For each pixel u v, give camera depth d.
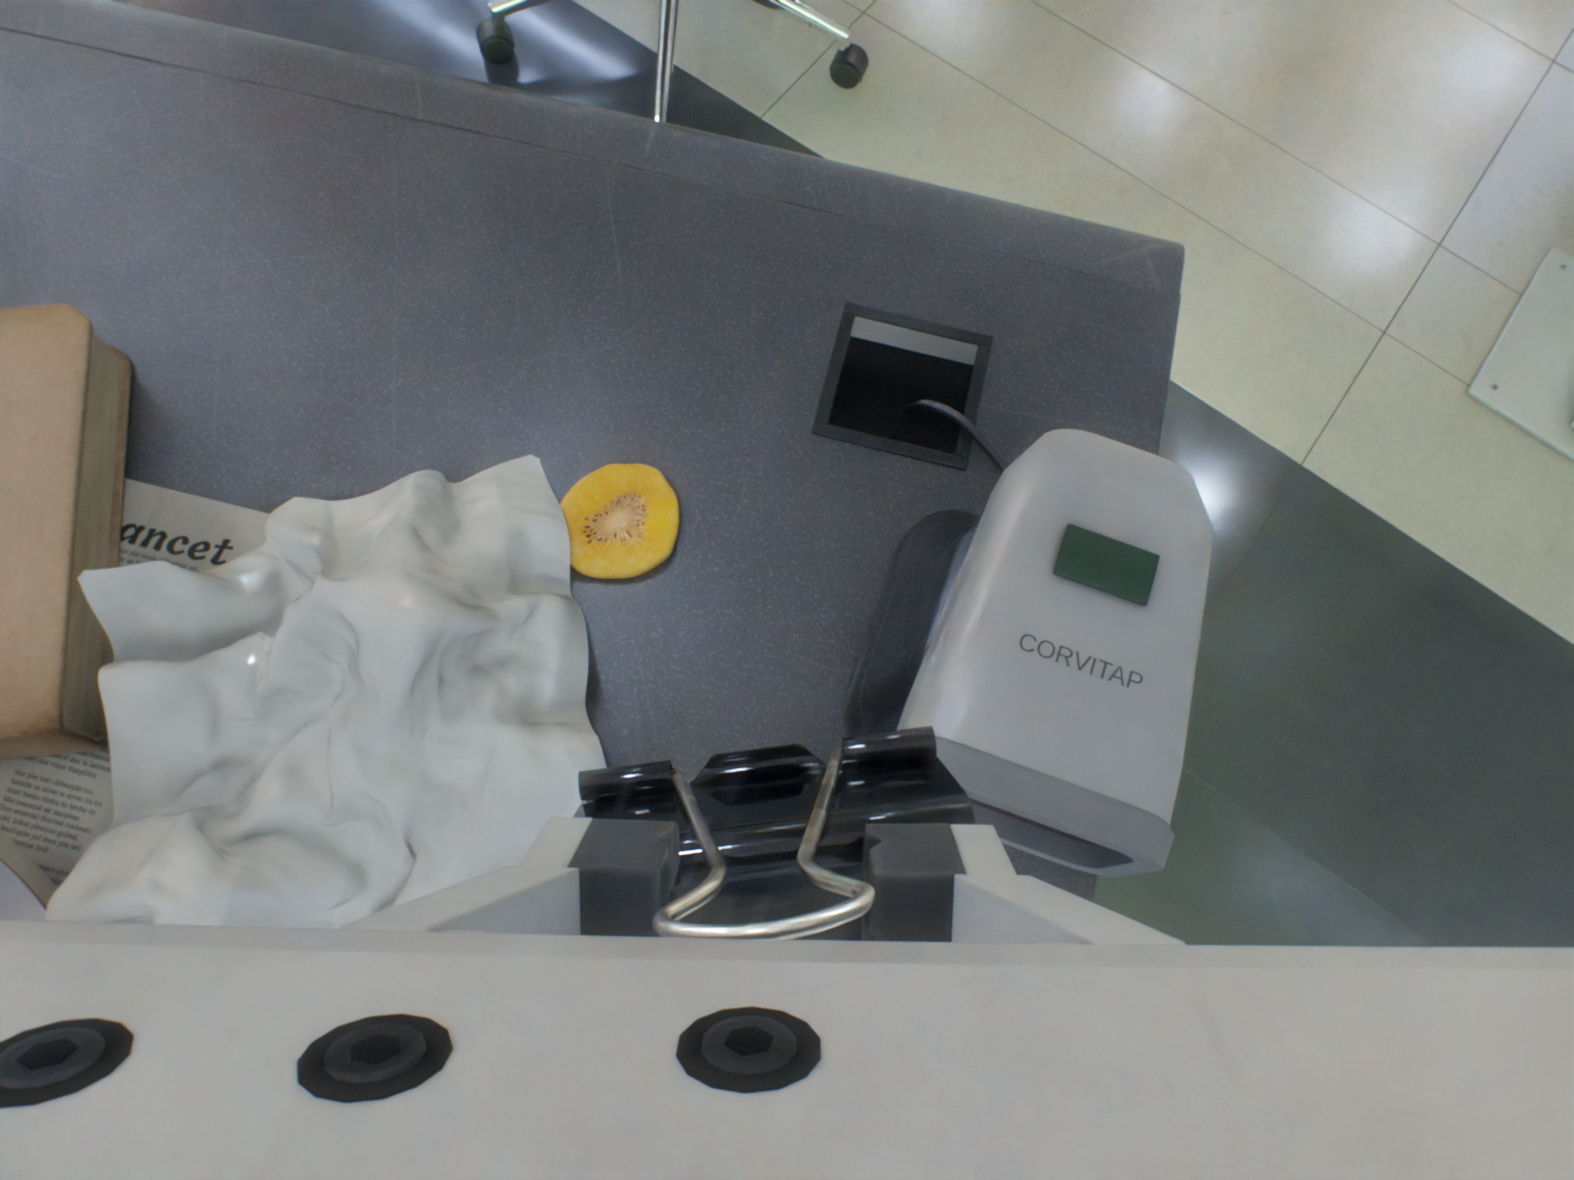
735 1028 0.064
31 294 0.474
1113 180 1.753
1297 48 1.863
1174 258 0.509
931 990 0.069
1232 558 1.554
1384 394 1.653
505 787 0.384
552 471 0.460
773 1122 0.056
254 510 0.447
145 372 0.465
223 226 0.490
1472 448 1.631
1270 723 1.480
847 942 0.077
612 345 0.480
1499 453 1.631
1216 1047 0.063
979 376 0.482
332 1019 0.065
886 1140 0.055
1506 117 1.840
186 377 0.465
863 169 0.520
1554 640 1.539
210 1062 0.060
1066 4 1.867
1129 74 1.825
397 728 0.383
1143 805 0.250
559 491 0.457
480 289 0.486
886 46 1.817
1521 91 1.860
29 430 0.416
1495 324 1.704
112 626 0.406
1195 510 0.279
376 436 0.461
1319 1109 0.057
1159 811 0.251
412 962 0.072
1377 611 1.540
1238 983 0.070
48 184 0.492
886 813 0.133
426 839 0.394
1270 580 1.546
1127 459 0.287
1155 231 1.726
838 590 0.449
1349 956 0.075
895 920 0.111
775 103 1.770
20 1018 0.064
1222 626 1.521
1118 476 0.280
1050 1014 0.066
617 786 0.155
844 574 0.452
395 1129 0.055
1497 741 1.488
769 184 0.511
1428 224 1.759
